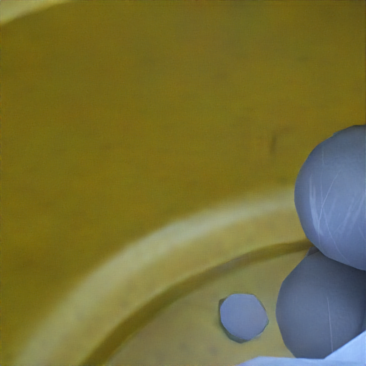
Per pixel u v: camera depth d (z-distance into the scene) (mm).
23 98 135
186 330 189
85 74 132
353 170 93
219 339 188
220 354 188
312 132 154
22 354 188
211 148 158
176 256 179
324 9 118
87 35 122
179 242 178
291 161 162
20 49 123
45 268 176
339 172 93
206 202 172
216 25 123
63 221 168
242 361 187
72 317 186
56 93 136
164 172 162
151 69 134
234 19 122
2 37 119
